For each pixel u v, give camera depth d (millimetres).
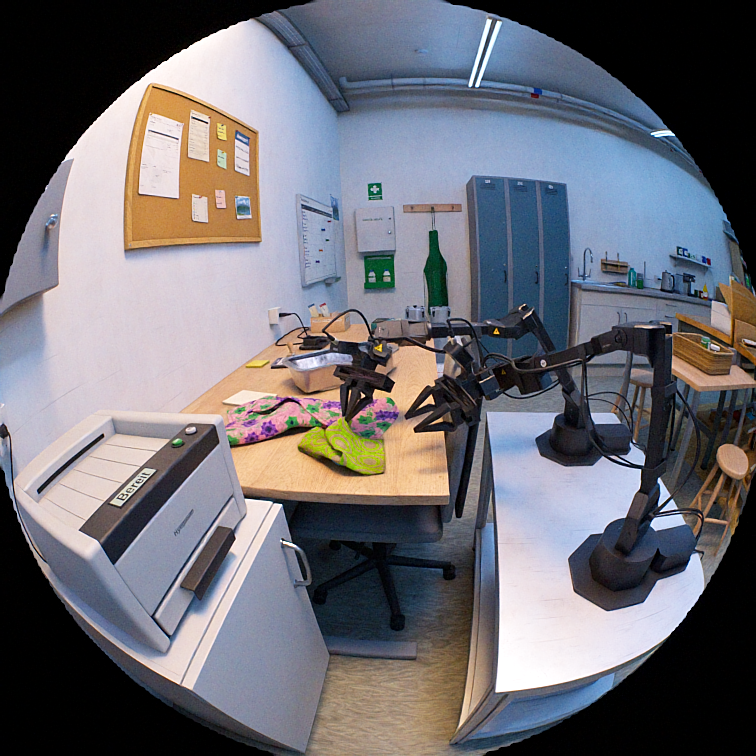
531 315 778
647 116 1915
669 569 438
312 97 2222
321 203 2596
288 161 1918
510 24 1170
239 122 1225
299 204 2117
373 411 966
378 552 1234
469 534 1499
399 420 939
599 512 672
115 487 413
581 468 843
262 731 363
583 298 2943
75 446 460
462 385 687
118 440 552
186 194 989
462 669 862
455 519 1606
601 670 303
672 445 1816
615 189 2979
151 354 920
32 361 466
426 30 1624
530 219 2845
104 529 284
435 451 784
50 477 380
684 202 2773
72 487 392
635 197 2955
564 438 893
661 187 2805
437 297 3528
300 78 1894
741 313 1148
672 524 560
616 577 448
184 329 1089
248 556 528
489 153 3088
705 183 2426
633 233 3119
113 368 758
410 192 3339
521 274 3029
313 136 2361
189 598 398
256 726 356
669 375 406
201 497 481
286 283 2033
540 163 3042
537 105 2774
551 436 957
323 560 1402
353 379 808
